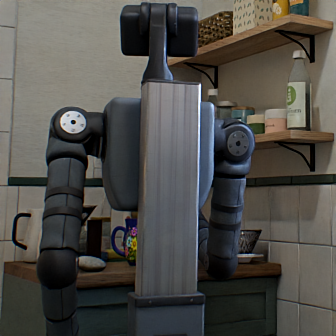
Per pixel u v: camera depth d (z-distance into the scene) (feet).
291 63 7.208
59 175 4.847
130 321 4.667
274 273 6.989
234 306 6.812
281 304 7.004
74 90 7.929
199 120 4.845
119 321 6.182
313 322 6.564
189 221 4.737
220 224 5.509
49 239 4.642
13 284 6.959
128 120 4.982
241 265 6.826
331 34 6.691
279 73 7.377
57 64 7.855
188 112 4.821
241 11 7.244
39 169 7.635
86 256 6.254
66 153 4.930
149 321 4.532
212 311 6.679
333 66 6.630
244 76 7.961
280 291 7.035
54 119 5.033
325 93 6.702
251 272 6.840
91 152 5.217
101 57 8.141
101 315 6.101
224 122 5.455
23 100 7.617
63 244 4.633
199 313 4.645
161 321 4.558
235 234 5.566
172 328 4.576
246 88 7.906
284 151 7.197
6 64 7.535
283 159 7.202
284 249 7.030
